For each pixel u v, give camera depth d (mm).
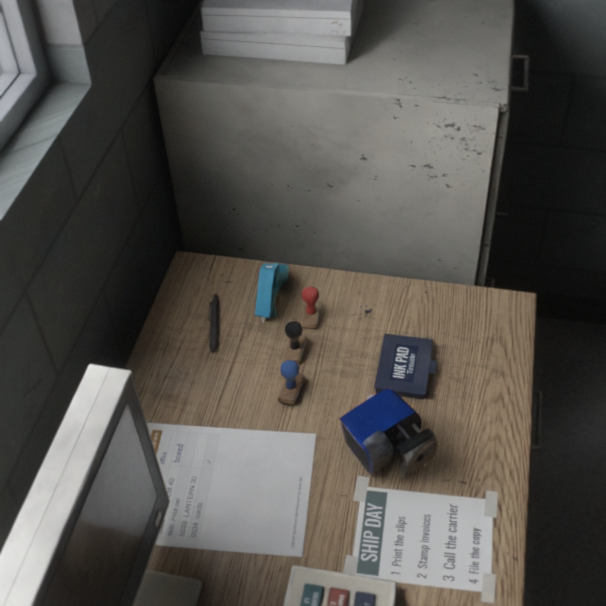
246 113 1624
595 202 2216
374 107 1555
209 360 1514
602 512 2090
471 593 1197
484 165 1594
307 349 1523
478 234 1715
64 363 1431
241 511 1304
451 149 1585
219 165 1728
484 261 1786
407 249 1783
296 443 1386
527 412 1408
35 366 1329
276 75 1600
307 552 1253
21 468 1319
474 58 1616
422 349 1490
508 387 1446
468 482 1322
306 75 1596
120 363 1680
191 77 1610
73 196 1390
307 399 1447
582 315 2505
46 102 1374
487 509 1287
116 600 1060
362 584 1191
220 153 1706
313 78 1588
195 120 1660
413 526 1274
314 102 1575
